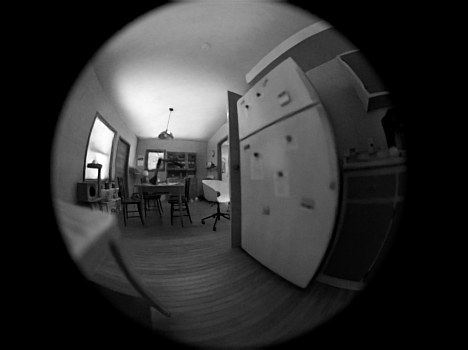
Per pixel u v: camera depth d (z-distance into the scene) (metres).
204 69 1.069
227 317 0.170
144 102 1.444
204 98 1.827
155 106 1.715
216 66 1.033
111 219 0.142
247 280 0.517
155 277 0.400
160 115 2.124
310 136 0.382
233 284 0.484
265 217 0.651
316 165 0.366
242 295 0.364
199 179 4.505
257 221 0.719
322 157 0.336
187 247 0.981
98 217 0.112
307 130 0.391
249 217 0.807
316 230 0.327
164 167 3.787
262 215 0.678
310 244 0.334
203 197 3.917
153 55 0.504
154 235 1.084
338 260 0.224
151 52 0.434
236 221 1.058
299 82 0.353
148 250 0.725
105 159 1.212
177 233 1.288
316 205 0.354
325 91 0.598
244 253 0.906
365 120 0.266
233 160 1.086
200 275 0.569
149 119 2.146
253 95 0.730
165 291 0.298
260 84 0.636
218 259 0.815
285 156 0.528
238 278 0.549
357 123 0.373
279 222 0.542
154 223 1.470
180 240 1.112
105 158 1.207
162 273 0.479
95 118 0.564
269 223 0.613
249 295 0.357
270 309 0.192
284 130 0.519
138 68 0.587
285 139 0.519
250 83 1.203
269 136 0.627
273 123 0.606
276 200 0.580
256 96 0.699
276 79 0.490
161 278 0.417
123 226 0.996
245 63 0.972
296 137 0.455
